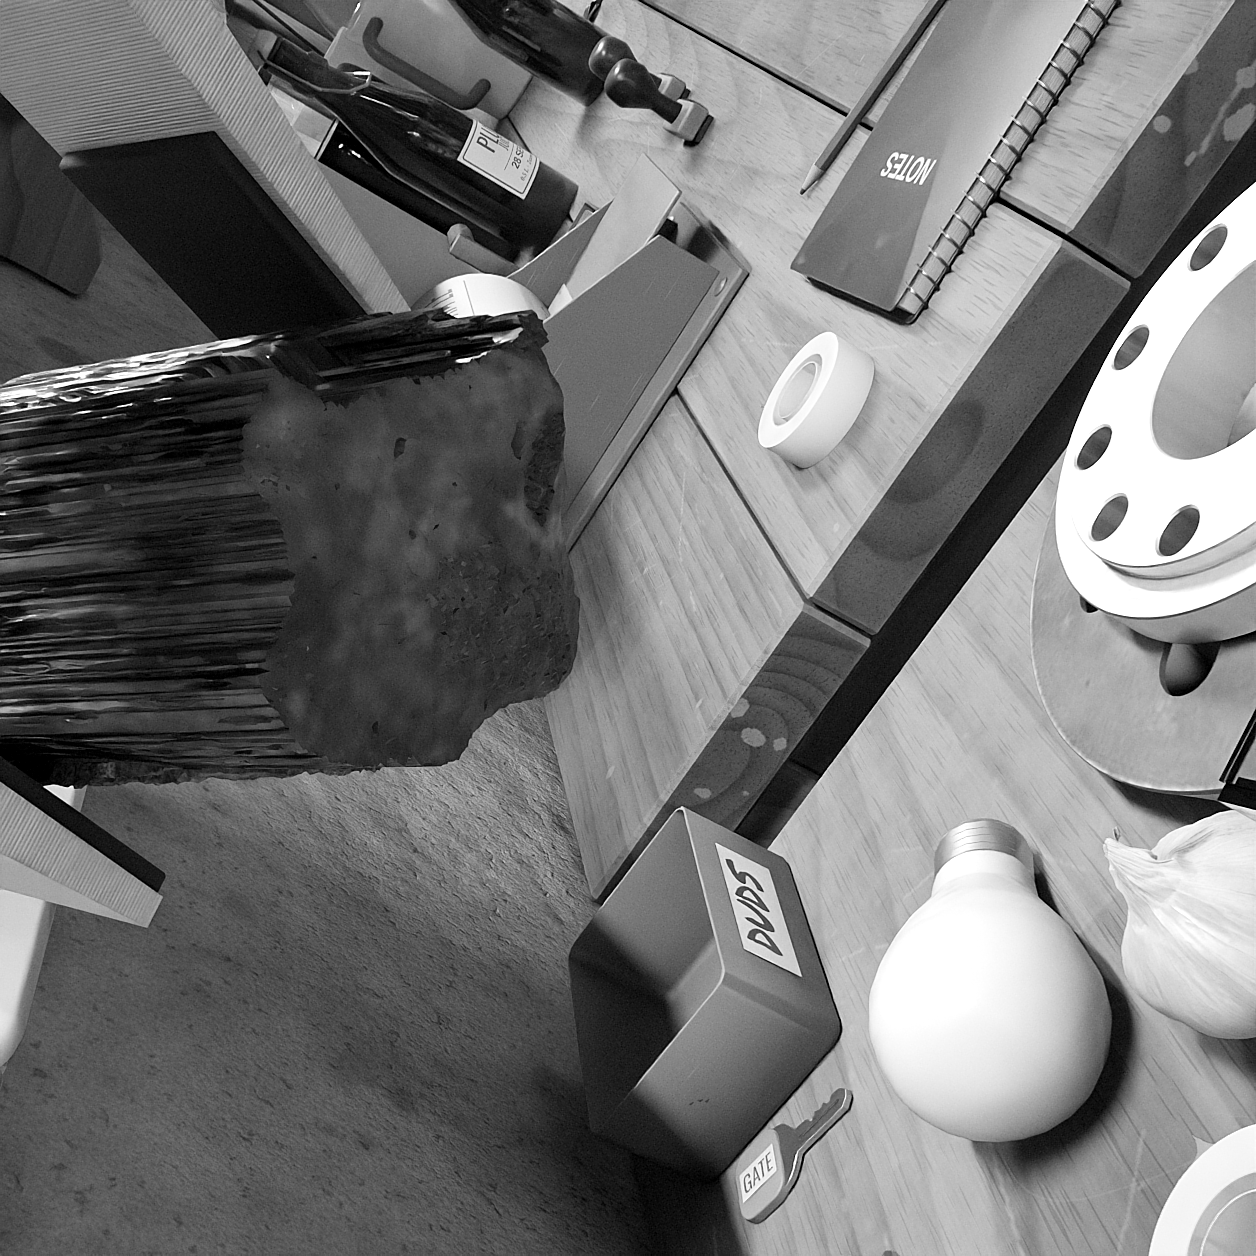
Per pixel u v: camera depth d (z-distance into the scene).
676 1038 0.560
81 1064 0.535
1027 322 0.687
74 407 0.144
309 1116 0.573
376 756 0.144
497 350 0.149
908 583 0.732
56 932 0.583
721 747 0.760
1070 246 0.677
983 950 0.433
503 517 0.149
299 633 0.135
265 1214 0.522
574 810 0.853
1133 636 0.476
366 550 0.139
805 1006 0.560
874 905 0.580
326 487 0.136
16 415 0.147
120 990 0.576
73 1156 0.500
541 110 1.782
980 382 0.696
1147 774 0.454
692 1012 0.655
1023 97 0.726
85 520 0.143
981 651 0.591
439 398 0.145
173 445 0.138
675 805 0.771
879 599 0.734
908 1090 0.442
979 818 0.509
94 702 0.144
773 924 0.593
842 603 0.734
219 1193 0.519
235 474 0.135
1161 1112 0.427
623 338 1.018
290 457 0.136
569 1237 0.593
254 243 0.161
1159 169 0.665
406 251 1.370
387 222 1.371
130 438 0.140
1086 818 0.502
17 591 0.148
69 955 0.577
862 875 0.595
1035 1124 0.436
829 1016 0.563
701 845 0.613
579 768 0.872
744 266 0.992
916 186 0.788
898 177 0.812
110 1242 0.480
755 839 0.803
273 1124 0.560
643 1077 0.567
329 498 0.136
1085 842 0.498
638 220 1.036
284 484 0.135
